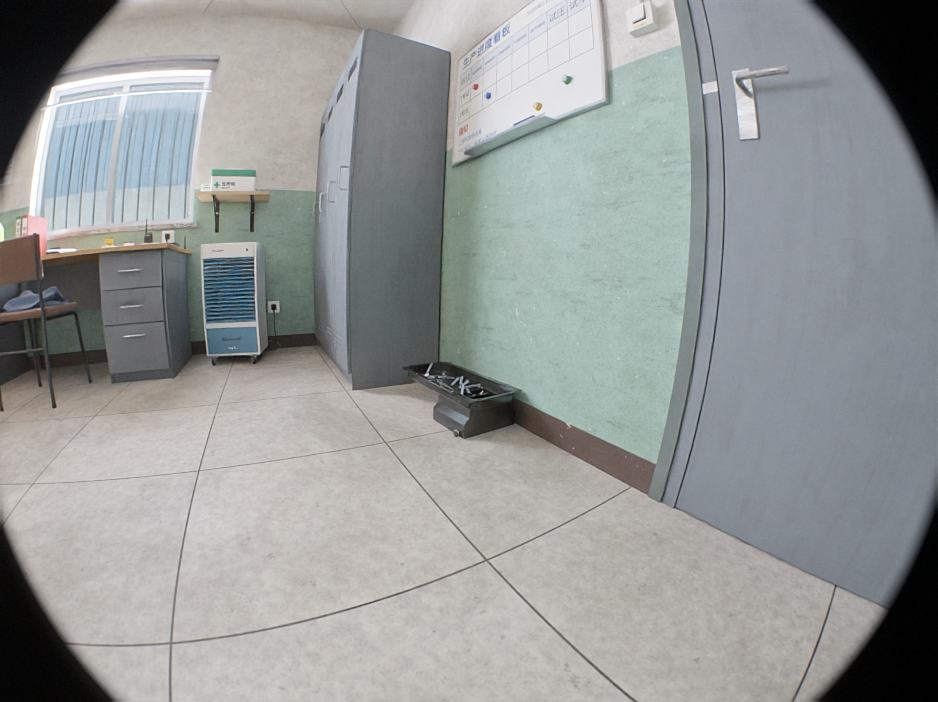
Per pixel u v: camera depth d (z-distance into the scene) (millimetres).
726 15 473
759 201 555
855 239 398
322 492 832
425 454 1078
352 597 524
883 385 373
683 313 747
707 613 455
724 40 505
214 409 1273
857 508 398
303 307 2539
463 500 847
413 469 984
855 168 364
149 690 239
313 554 615
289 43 1956
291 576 547
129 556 470
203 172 1929
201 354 2183
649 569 590
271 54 1918
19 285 1263
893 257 336
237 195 1937
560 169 1027
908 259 309
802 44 359
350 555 628
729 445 661
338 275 1665
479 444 1162
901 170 279
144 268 1407
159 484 729
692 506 737
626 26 707
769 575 502
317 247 2296
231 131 1954
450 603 531
